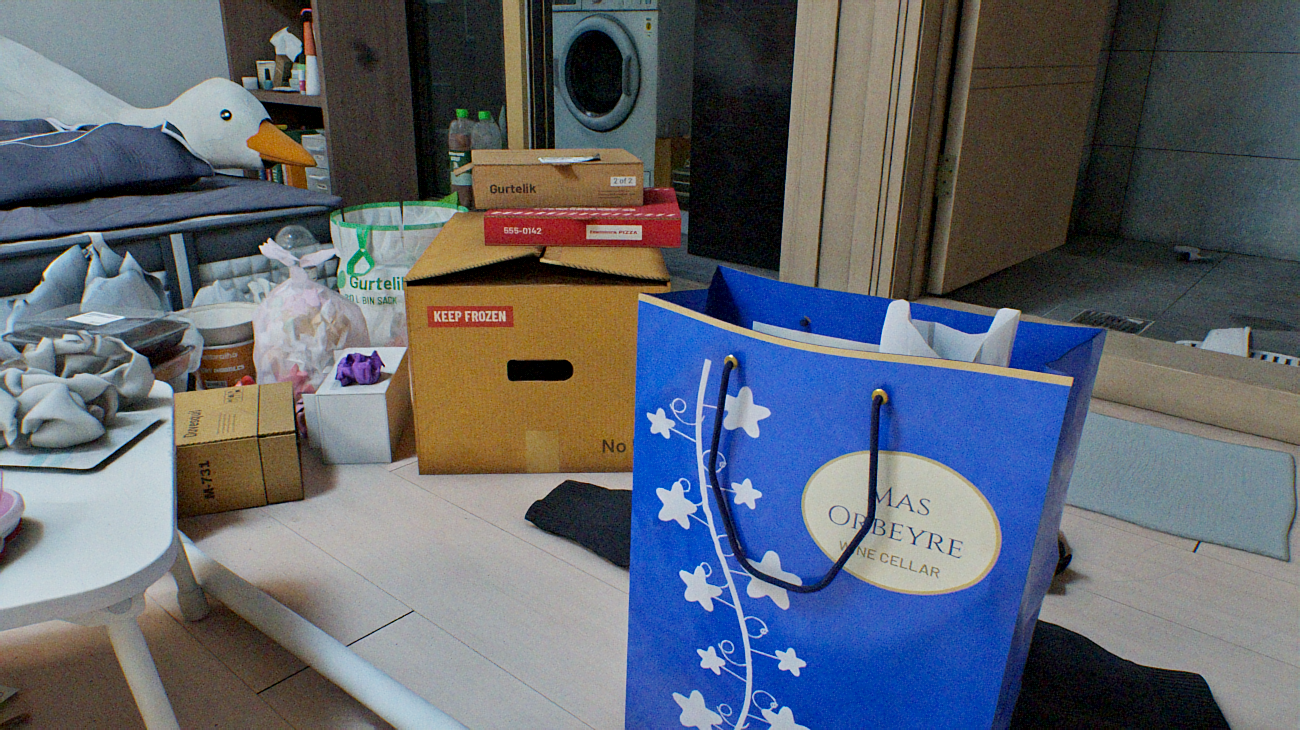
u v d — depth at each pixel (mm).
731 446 658
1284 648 963
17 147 1827
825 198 1912
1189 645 965
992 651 587
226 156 2202
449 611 1004
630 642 785
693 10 3498
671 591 728
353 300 1735
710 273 2499
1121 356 1608
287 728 831
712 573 690
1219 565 1116
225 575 979
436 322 1237
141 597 616
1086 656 911
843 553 612
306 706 858
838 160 1870
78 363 815
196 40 2776
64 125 2099
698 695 744
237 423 1223
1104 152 3020
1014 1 1872
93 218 1720
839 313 712
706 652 722
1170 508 1246
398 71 2684
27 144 1855
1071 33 2151
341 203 2027
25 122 2049
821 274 1966
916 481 580
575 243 1415
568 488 1237
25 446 737
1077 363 593
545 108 2544
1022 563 560
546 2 2452
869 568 614
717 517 675
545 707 862
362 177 2677
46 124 2077
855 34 1776
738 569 677
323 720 841
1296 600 1047
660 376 682
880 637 622
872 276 1880
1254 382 1491
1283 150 2702
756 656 690
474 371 1265
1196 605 1035
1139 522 1205
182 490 1174
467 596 1032
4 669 902
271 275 1926
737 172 2527
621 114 3549
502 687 887
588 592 1043
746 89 2439
